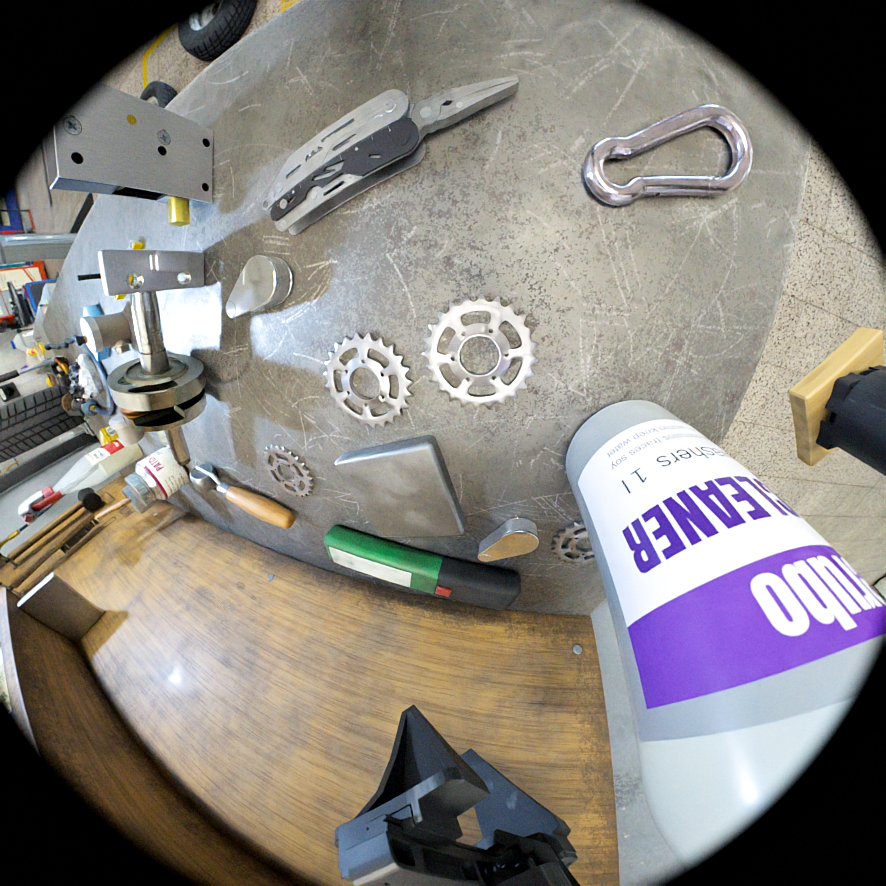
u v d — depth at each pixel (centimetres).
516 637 26.2
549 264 10.5
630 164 6.5
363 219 11.1
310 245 12.4
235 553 37.3
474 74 5.7
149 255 9.7
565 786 11.7
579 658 22.6
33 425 33.4
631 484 8.6
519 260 10.8
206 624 25.5
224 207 11.4
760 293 7.1
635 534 7.3
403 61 5.6
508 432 16.4
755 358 8.8
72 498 49.8
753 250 6.2
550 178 8.1
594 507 10.5
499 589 22.3
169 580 30.3
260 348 17.4
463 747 16.2
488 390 15.2
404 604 31.2
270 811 9.7
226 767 12.0
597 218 8.6
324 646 25.6
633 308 10.3
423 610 30.4
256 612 28.5
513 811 7.2
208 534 40.6
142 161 5.8
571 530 19.1
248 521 35.5
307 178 9.0
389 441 19.2
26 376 71.1
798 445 9.4
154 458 28.8
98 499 43.1
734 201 5.4
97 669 14.9
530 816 6.6
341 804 11.4
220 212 11.6
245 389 20.1
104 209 11.4
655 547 6.3
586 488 11.7
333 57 5.5
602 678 21.6
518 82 5.2
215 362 19.3
